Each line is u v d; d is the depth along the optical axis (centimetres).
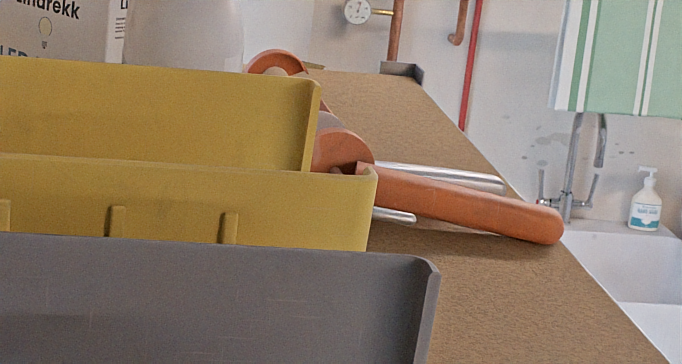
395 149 115.8
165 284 33.8
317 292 34.4
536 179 385.7
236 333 34.3
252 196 40.2
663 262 384.5
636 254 382.9
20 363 33.7
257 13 302.8
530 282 89.4
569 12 340.3
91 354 33.9
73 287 33.4
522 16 372.3
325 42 366.3
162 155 51.4
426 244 94.1
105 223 39.8
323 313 34.6
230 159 51.8
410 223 90.6
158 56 72.0
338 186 40.5
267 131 51.8
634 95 348.9
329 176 40.4
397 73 142.9
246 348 34.5
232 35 72.7
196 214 40.1
